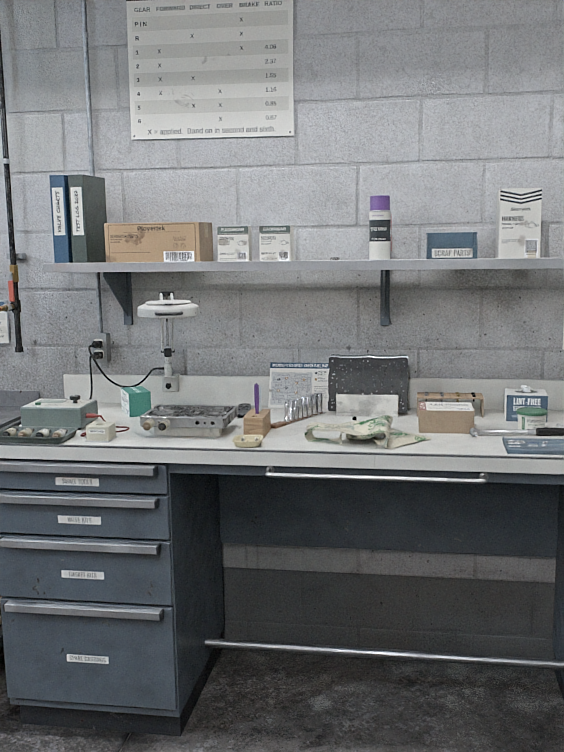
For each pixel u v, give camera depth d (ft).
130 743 8.305
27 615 8.229
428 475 7.430
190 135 9.273
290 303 9.428
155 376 9.740
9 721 8.715
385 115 8.932
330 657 9.928
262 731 8.471
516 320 9.071
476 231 8.983
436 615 9.770
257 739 8.339
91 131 9.359
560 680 9.127
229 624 10.205
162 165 9.392
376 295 9.262
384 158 9.006
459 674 9.503
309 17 8.883
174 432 8.195
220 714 8.783
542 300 8.995
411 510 9.439
